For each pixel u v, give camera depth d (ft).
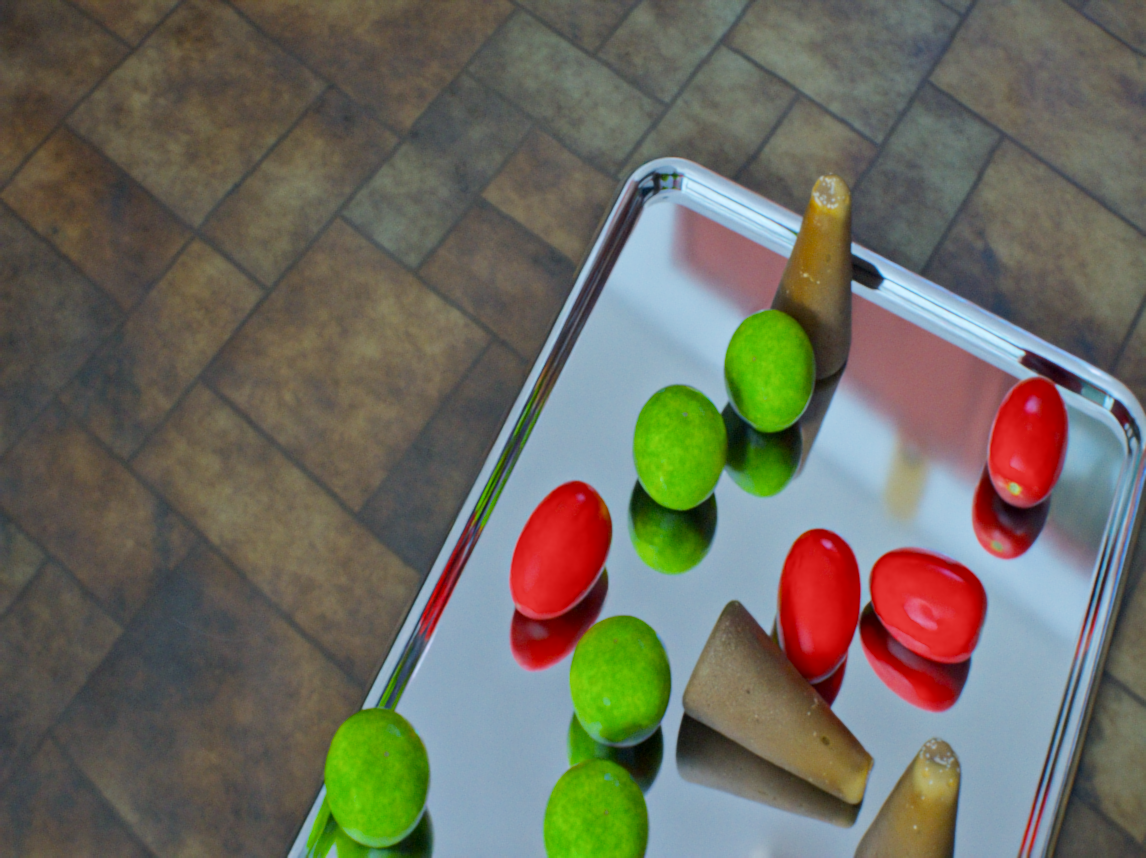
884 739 3.307
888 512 3.564
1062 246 3.945
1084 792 3.264
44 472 3.538
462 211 3.925
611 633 3.206
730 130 4.078
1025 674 3.386
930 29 4.279
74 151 3.979
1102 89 4.206
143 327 3.733
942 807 2.876
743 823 3.213
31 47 4.145
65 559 3.438
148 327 3.733
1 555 3.435
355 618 3.401
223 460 3.571
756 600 3.451
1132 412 3.658
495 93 4.109
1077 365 3.708
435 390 3.678
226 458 3.574
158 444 3.584
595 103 4.104
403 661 3.309
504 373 3.707
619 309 3.799
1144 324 3.841
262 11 4.223
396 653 3.305
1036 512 3.576
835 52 4.222
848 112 4.124
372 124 4.047
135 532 3.476
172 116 4.042
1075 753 3.253
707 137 4.064
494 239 3.888
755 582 3.471
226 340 3.723
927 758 2.873
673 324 3.784
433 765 3.249
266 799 3.202
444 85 4.116
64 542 3.457
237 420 3.622
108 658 3.332
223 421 3.619
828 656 3.275
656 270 3.856
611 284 3.832
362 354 3.718
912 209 3.980
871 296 3.844
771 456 3.623
